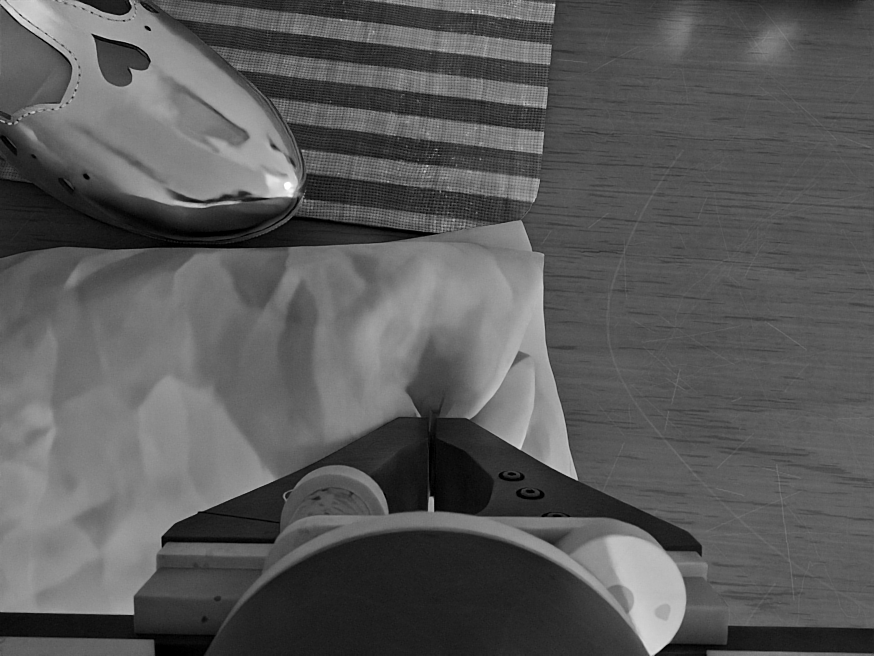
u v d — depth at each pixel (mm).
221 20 248
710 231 228
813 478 203
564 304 219
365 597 52
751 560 195
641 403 209
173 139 183
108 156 181
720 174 235
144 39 186
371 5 251
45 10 169
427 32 248
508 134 235
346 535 66
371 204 226
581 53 249
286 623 52
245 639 53
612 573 69
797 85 247
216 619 83
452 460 146
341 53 244
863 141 240
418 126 235
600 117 241
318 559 62
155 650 81
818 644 83
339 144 232
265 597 60
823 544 197
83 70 175
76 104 176
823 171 236
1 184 228
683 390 211
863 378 213
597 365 212
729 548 196
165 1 250
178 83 187
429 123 236
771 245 227
